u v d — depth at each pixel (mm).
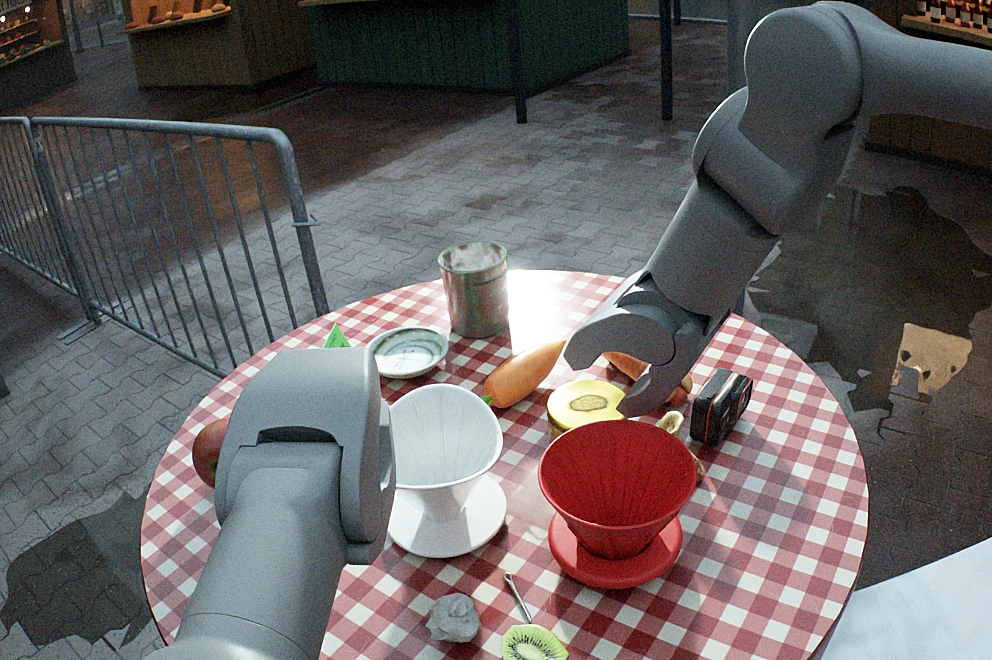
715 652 448
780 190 359
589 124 5122
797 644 440
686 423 666
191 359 2557
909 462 1911
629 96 5770
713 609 481
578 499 539
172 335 2598
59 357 2934
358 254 3528
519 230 3592
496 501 588
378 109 6131
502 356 794
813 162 341
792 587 485
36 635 1591
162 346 2691
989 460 1839
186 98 8057
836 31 293
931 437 1984
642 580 490
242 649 253
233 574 285
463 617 471
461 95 6273
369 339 851
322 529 325
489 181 4246
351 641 487
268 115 6494
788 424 646
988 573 551
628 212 3674
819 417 648
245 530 308
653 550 510
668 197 3803
